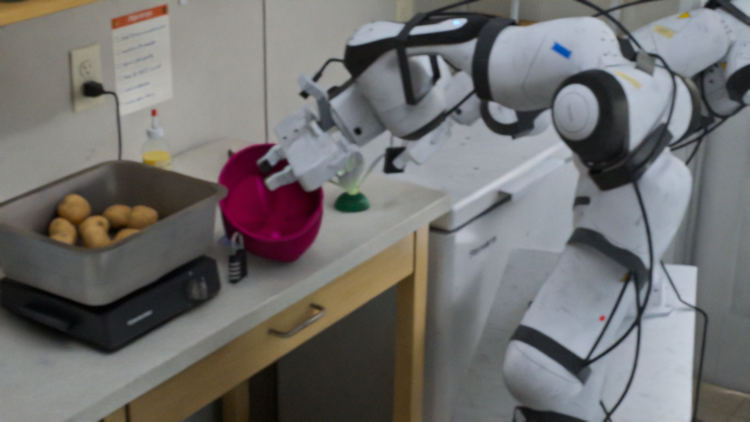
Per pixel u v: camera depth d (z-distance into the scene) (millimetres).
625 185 1607
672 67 2230
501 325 2519
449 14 1840
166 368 1984
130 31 2616
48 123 2493
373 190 2618
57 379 1923
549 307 1679
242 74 2941
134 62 2645
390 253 2542
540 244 3074
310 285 2260
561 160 2985
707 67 2364
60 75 2490
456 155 2952
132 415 2007
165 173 2193
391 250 2542
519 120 2249
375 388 2942
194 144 2859
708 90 2359
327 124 2013
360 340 2922
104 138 2626
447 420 2880
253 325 2146
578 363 1647
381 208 2532
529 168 2920
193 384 2116
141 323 2027
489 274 2885
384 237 2429
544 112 2264
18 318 2097
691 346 2453
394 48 1845
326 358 2999
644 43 2236
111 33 2576
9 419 1823
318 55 3166
